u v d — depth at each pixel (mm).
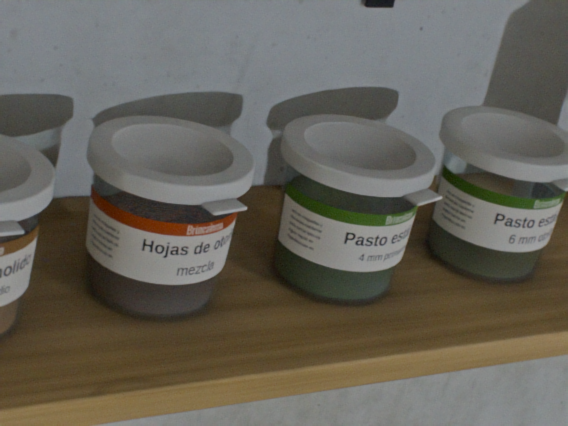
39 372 717
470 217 887
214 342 775
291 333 800
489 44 1020
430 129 1030
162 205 811
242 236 898
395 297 862
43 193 703
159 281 770
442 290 883
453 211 894
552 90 1072
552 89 1072
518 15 1021
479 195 879
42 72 856
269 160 971
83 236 858
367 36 963
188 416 1043
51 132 878
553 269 940
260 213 933
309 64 950
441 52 1002
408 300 862
